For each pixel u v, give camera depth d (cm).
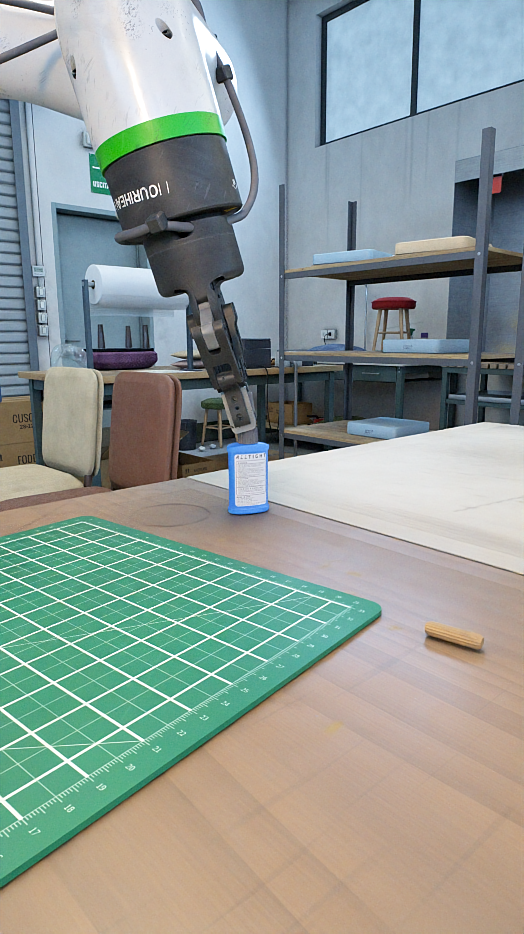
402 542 46.3
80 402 232.9
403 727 24.1
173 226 43.9
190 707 25.0
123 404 206.2
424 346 254.6
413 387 544.7
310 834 18.8
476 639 29.7
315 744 23.1
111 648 29.8
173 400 185.5
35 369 470.1
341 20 553.6
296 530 49.4
